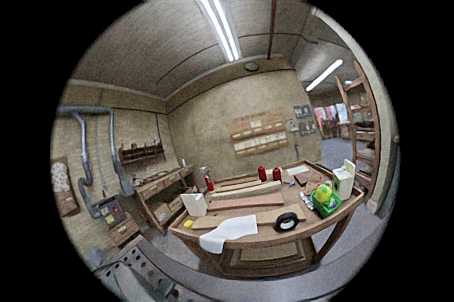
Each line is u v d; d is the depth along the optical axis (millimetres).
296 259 266
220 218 334
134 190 877
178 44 706
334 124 2917
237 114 1954
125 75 644
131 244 105
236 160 2161
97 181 480
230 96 1903
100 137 596
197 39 732
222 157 2236
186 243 301
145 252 99
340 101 2111
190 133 2347
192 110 2211
